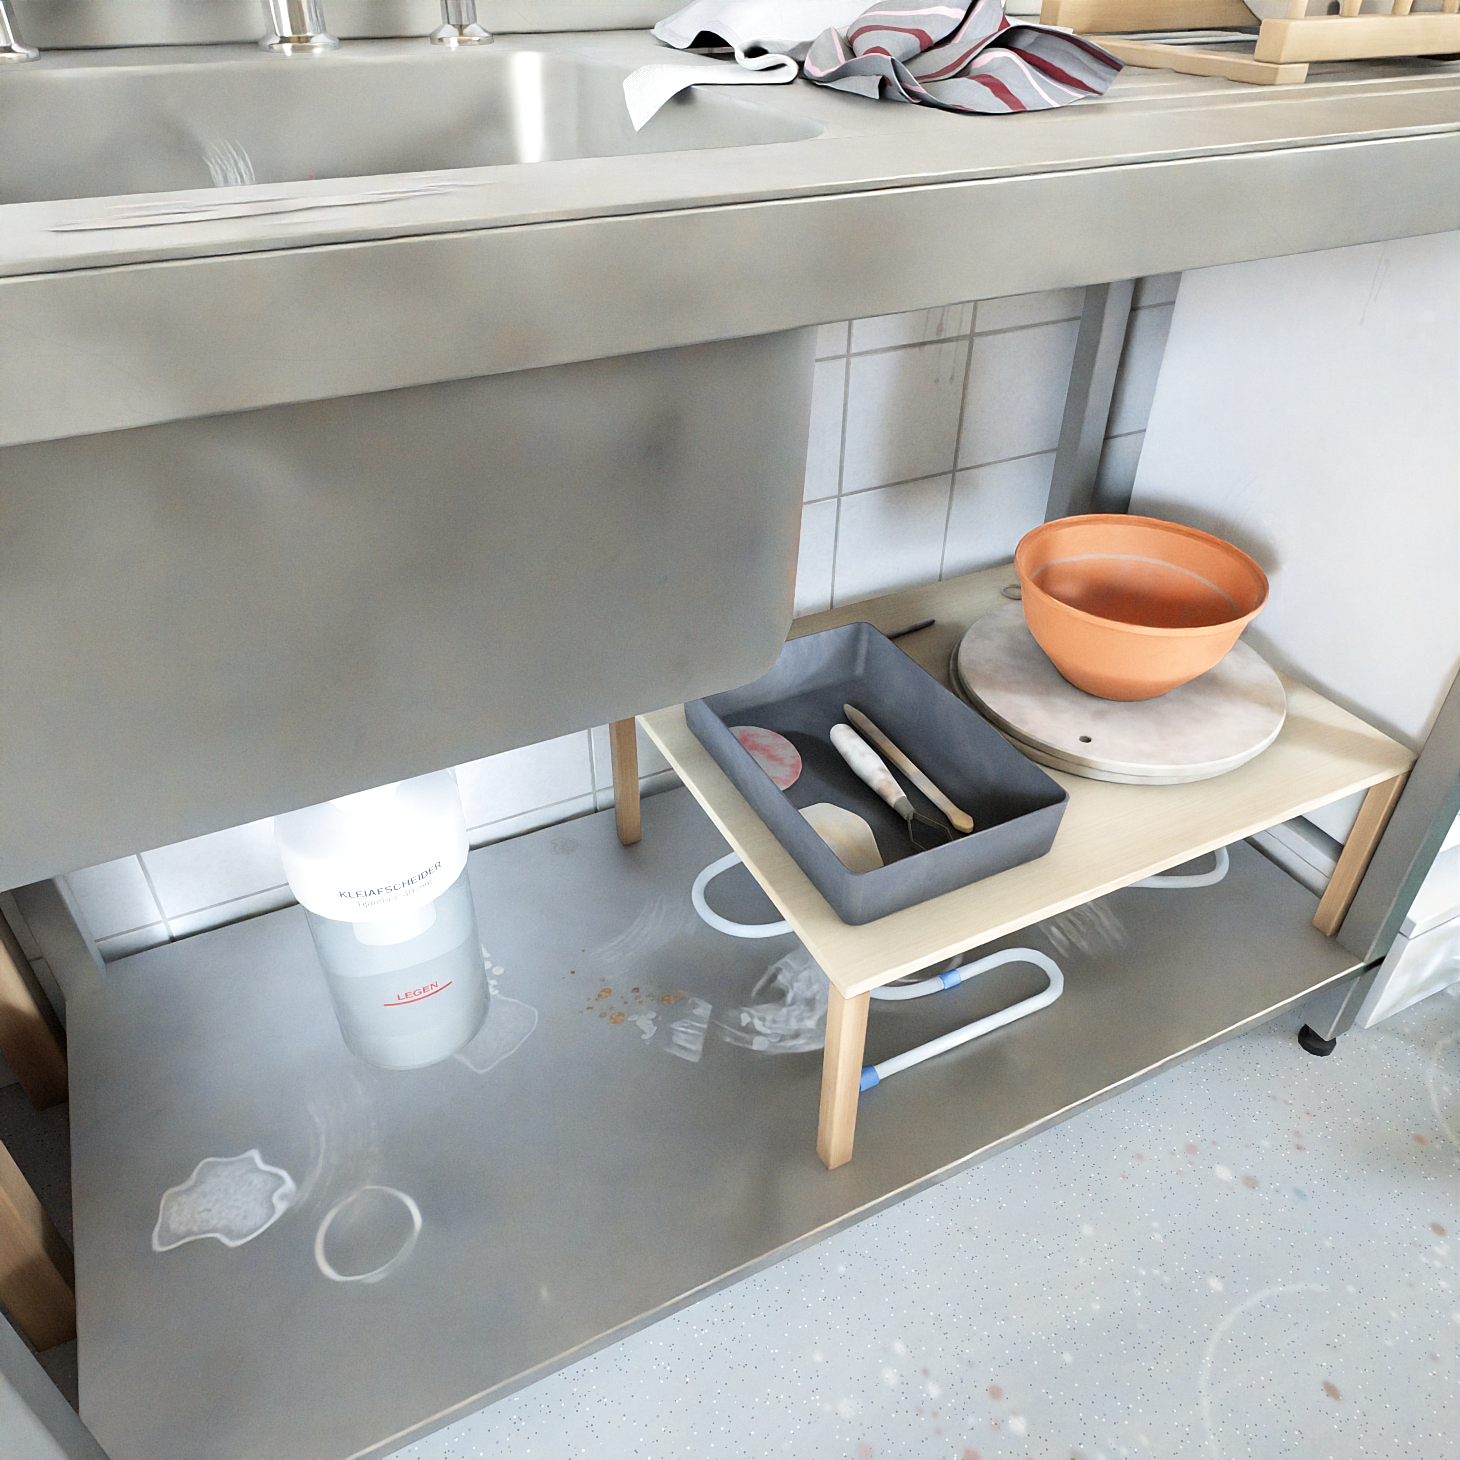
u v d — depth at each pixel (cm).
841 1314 97.1
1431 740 97.5
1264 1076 117.3
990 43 64.0
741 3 72.7
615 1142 93.6
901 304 43.8
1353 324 101.1
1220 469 118.4
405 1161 92.0
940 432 124.9
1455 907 112.5
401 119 74.6
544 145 78.2
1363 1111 113.9
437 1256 85.6
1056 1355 94.5
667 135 64.7
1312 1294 98.8
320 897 74.5
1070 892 86.4
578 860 121.2
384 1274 84.4
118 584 44.1
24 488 40.7
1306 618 113.7
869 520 127.0
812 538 124.6
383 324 35.6
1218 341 114.5
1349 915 110.1
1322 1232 103.4
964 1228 103.5
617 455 50.9
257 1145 93.1
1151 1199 106.0
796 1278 99.7
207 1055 100.4
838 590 130.4
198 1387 77.9
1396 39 69.8
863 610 121.0
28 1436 58.9
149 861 108.8
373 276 34.7
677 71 63.4
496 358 37.8
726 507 55.2
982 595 123.8
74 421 33.1
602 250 37.5
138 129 68.6
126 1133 94.0
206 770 50.3
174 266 32.2
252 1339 80.5
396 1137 93.8
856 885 79.9
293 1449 74.8
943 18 63.5
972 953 110.8
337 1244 86.3
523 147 78.4
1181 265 49.2
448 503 48.4
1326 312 103.1
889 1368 93.6
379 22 80.6
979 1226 103.7
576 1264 85.1
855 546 128.1
